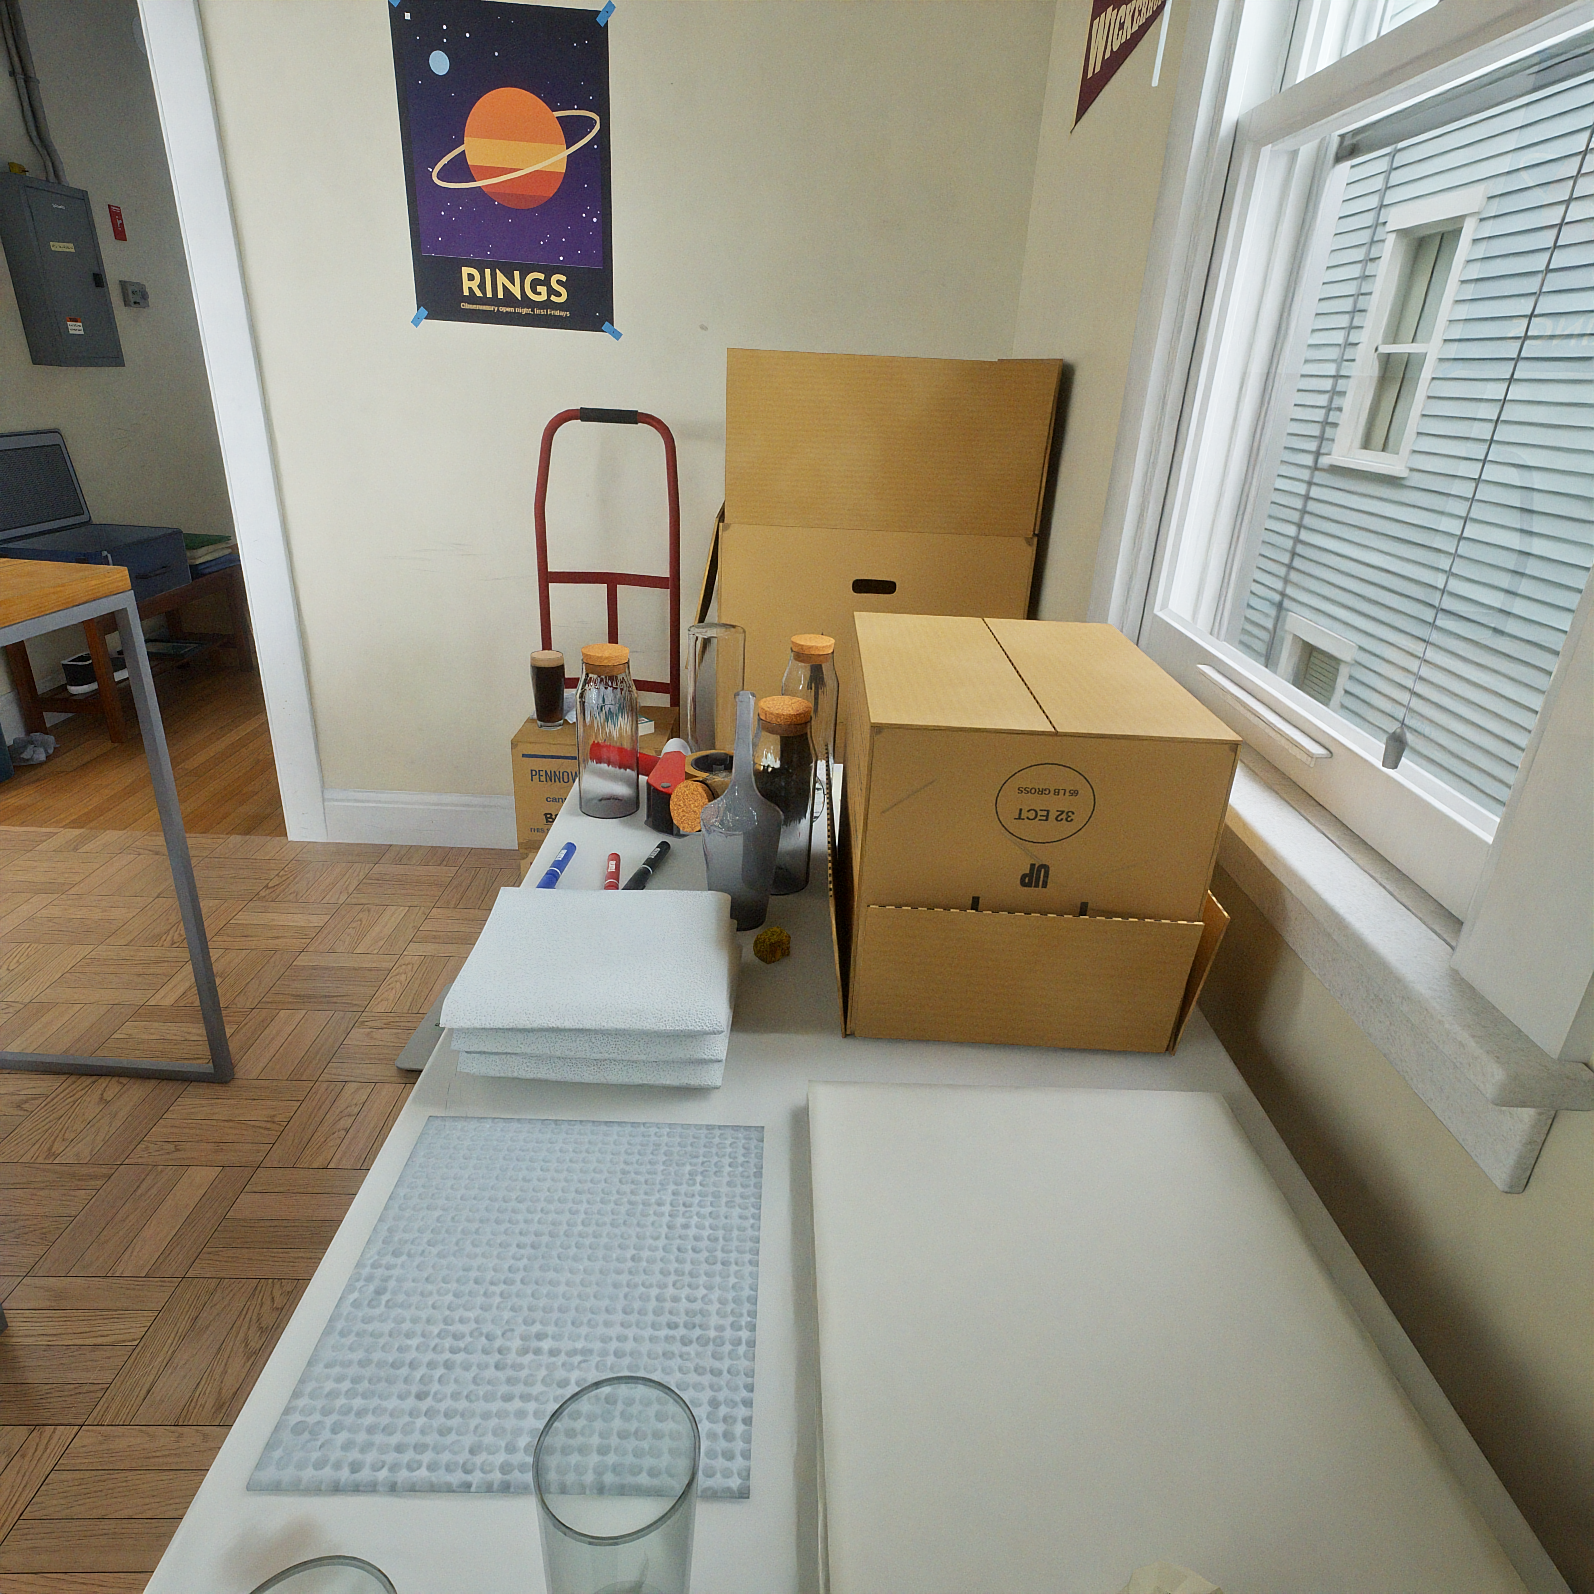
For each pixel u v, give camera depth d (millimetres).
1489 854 726
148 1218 1693
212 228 2356
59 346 3576
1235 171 1320
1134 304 1598
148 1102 1941
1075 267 1948
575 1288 715
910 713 888
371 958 2414
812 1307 692
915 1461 587
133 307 4099
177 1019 2174
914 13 2217
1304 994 1001
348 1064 2061
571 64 2250
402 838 2957
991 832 900
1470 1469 633
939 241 2380
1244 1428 616
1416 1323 821
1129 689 987
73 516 3717
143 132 4149
